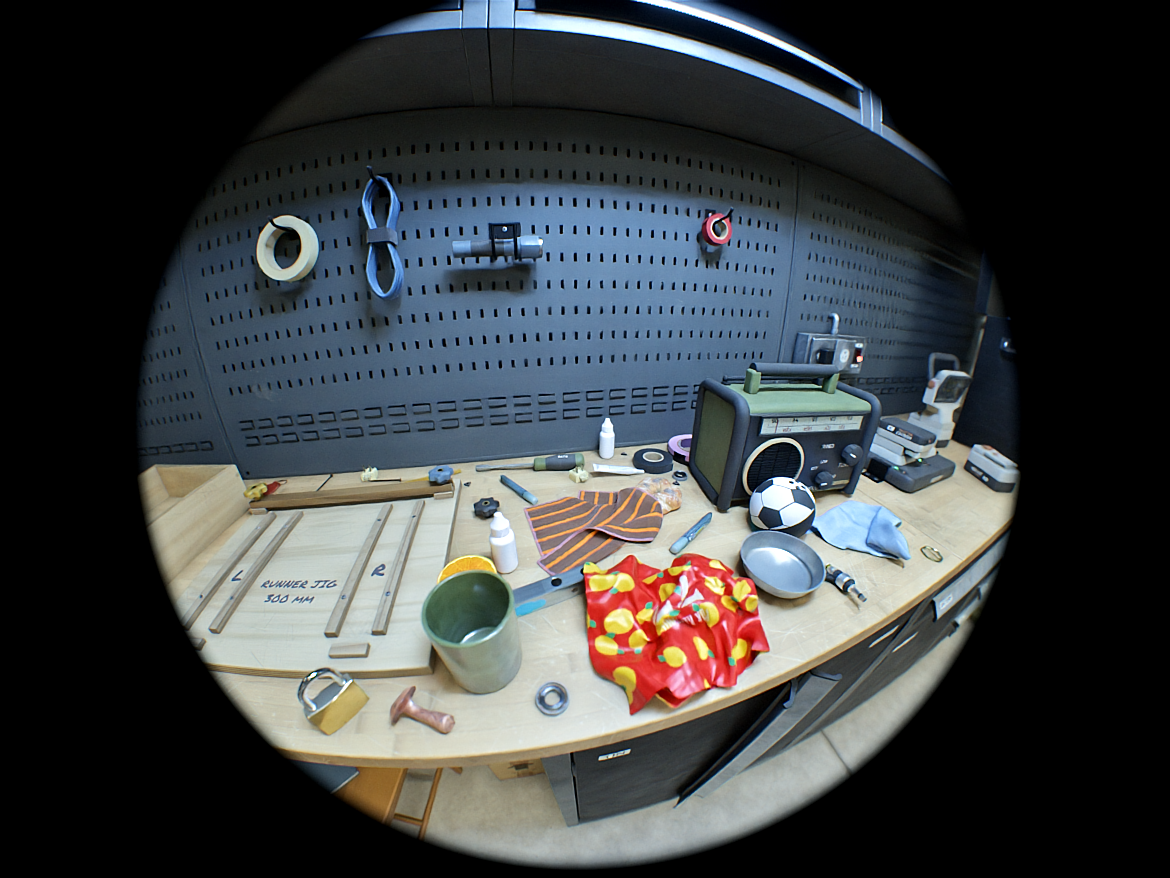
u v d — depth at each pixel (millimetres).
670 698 231
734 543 432
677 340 659
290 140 368
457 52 288
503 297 560
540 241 485
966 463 552
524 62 325
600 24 267
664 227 564
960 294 798
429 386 593
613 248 563
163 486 441
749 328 682
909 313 771
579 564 396
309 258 424
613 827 582
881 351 799
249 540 370
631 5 260
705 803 618
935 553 352
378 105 371
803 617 307
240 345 476
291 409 547
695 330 658
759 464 470
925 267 721
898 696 761
